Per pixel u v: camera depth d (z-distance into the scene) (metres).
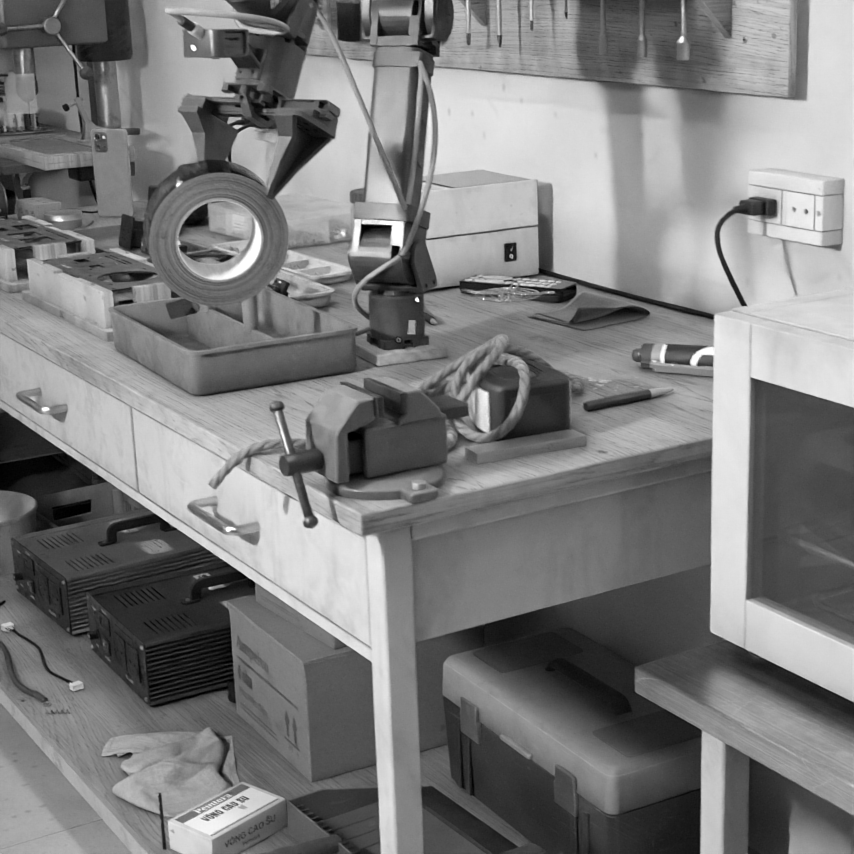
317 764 2.313
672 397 1.707
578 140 2.244
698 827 2.028
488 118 2.418
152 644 2.527
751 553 1.412
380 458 1.439
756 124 1.946
